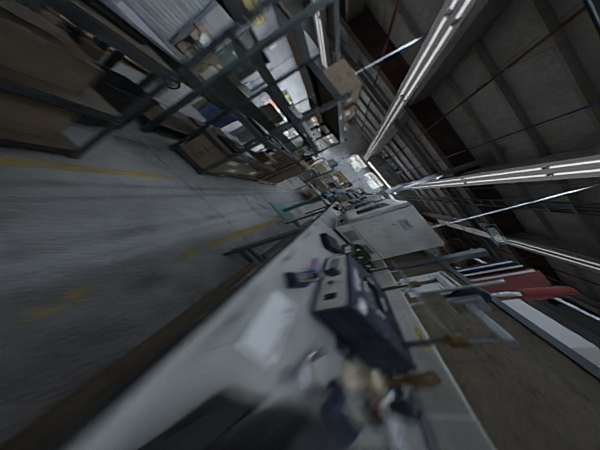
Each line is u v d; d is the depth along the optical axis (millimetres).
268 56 4057
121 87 1254
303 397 236
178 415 145
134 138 1505
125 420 125
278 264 411
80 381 554
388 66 3138
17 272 603
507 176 2114
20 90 607
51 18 1081
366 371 323
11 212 687
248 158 2088
